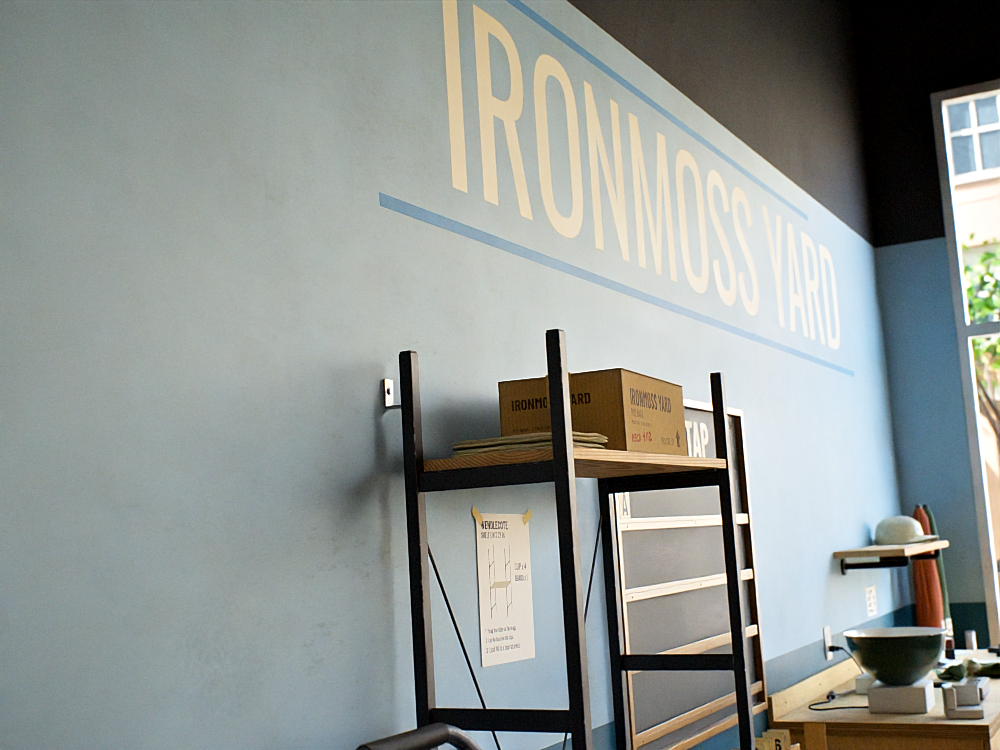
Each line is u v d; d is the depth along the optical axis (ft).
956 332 18.820
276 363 6.048
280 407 6.036
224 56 5.971
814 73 17.182
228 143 5.922
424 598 6.604
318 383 6.329
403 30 7.487
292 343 6.178
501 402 7.449
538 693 8.019
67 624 4.749
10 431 4.620
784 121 15.395
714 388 8.570
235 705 5.515
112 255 5.177
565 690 8.360
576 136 9.611
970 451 18.573
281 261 6.177
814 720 11.920
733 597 8.375
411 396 6.737
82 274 5.020
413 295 7.236
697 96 12.420
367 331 6.774
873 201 19.564
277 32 6.368
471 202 7.992
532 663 7.994
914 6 19.525
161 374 5.348
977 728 11.154
